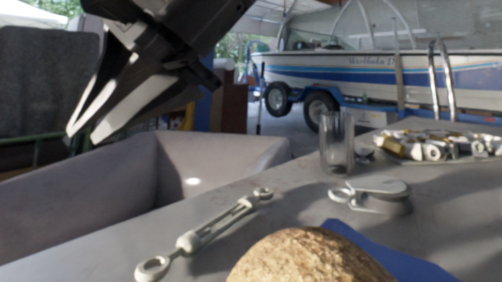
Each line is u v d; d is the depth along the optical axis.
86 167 0.844
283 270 0.115
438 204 0.363
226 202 0.361
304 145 3.484
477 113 5.276
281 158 0.915
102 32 3.542
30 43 2.108
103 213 0.815
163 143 1.159
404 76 3.475
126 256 0.257
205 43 0.215
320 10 9.910
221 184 0.994
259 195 0.358
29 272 0.235
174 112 3.459
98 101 0.181
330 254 0.118
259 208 0.347
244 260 0.142
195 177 1.016
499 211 0.347
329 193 0.361
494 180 0.444
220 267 0.244
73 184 0.782
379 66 3.713
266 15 10.001
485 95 2.905
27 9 7.663
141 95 0.219
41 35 2.209
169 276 0.233
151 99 0.214
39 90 1.954
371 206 0.345
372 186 0.357
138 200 0.934
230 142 1.119
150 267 0.243
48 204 0.713
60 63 2.164
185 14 0.208
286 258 0.121
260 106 2.219
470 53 3.009
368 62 3.829
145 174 0.998
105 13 0.180
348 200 0.344
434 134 0.648
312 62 4.554
